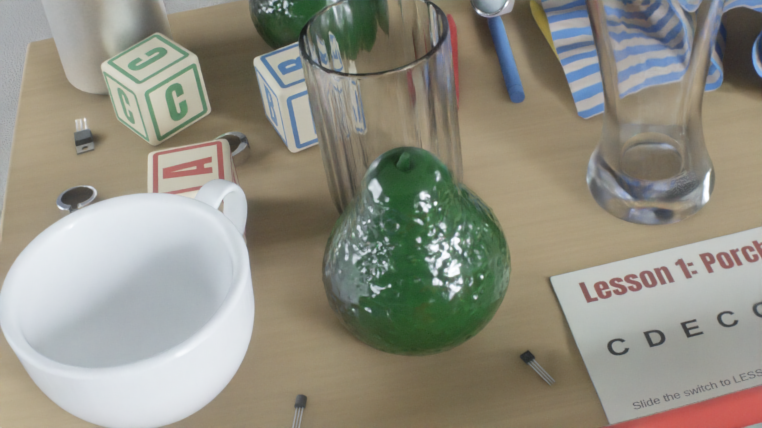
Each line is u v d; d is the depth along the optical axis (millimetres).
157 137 655
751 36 668
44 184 647
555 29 674
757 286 528
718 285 532
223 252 513
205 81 699
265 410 514
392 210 471
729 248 547
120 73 645
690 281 536
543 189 595
